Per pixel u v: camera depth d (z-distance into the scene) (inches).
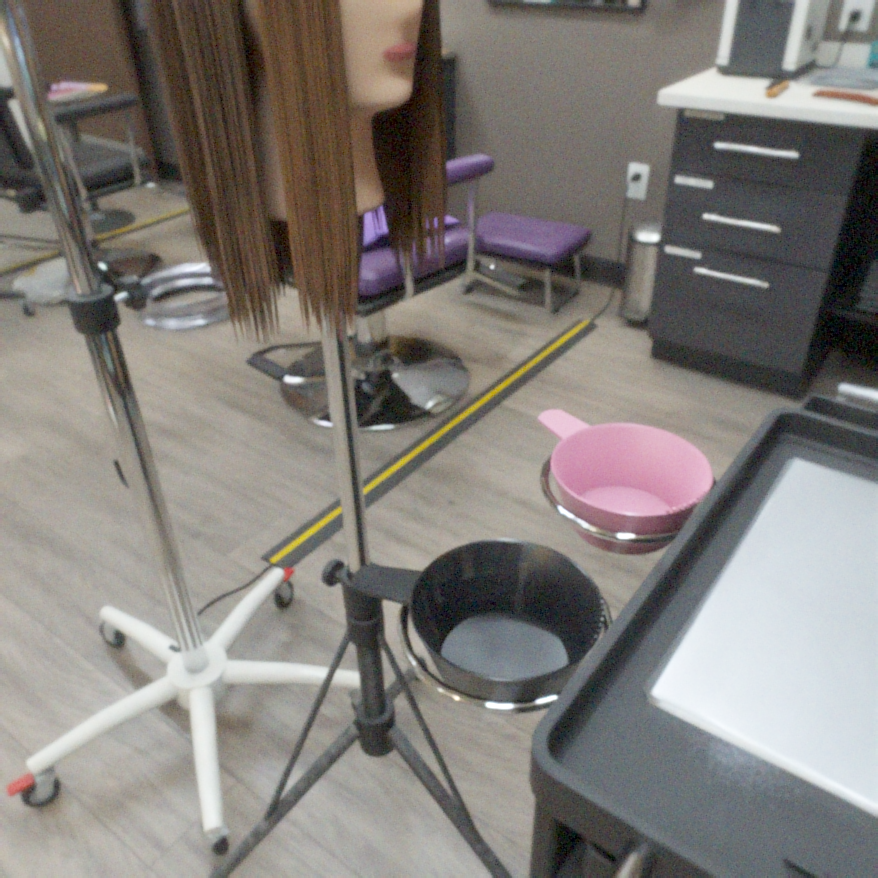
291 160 21.82
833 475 24.09
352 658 60.62
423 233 28.13
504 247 107.24
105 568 69.67
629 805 15.64
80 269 37.32
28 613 65.41
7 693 58.71
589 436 27.73
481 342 103.69
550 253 104.09
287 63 20.38
